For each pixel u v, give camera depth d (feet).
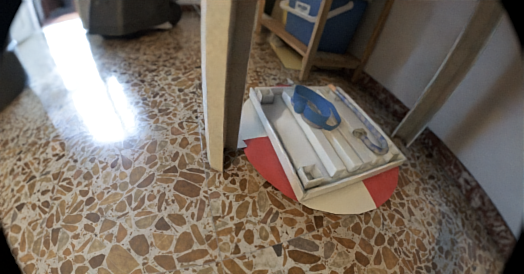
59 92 1.737
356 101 2.625
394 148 1.714
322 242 1.129
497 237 1.104
